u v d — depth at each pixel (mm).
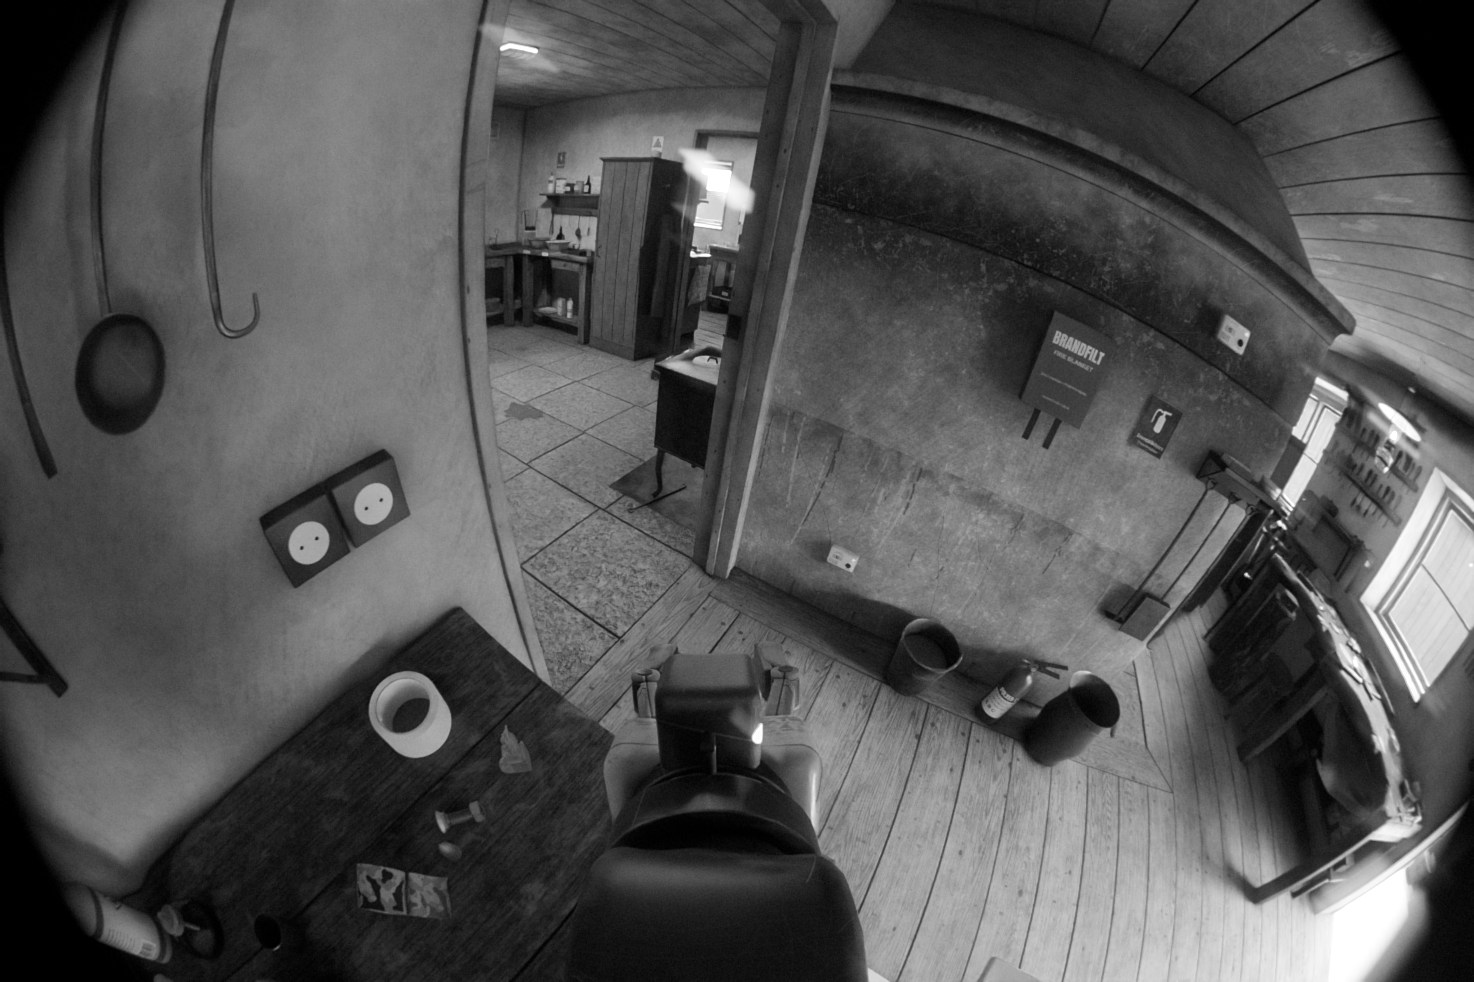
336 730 368
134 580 135
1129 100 694
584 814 399
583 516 2066
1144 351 864
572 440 2596
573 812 398
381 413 390
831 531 1644
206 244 127
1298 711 819
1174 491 947
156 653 155
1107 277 843
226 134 109
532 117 3433
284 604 320
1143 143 681
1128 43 570
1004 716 1461
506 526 633
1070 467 1115
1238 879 560
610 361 3725
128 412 106
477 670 514
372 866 233
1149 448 947
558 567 1777
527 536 1884
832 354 1349
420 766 382
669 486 2375
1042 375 1012
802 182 1048
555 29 1476
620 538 1992
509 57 1813
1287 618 1137
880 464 1433
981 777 1240
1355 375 1050
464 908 267
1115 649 1234
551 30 1482
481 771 405
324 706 386
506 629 729
